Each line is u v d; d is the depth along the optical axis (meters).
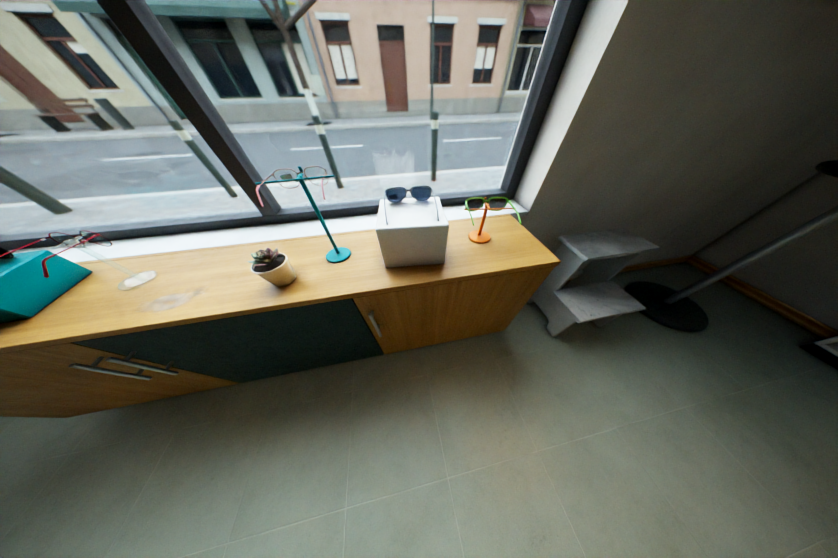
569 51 0.536
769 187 0.995
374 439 0.758
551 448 0.734
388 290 0.511
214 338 0.529
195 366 0.630
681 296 1.102
